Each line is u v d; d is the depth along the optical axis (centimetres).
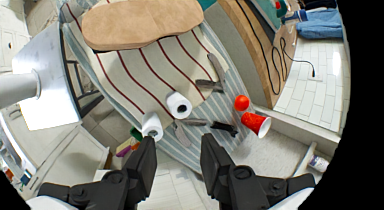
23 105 21.8
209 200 21.9
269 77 37.1
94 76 25.7
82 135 91.6
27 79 18.6
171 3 20.7
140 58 27.5
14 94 11.7
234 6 31.1
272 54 36.7
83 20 12.1
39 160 28.0
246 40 35.4
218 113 33.4
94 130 112.2
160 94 29.2
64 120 27.4
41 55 23.8
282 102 38.2
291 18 28.7
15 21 41.7
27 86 18.1
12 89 11.0
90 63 25.2
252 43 33.8
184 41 29.2
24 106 22.0
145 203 22.6
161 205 21.6
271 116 31.3
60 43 26.9
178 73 29.6
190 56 29.8
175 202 22.4
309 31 29.5
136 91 28.0
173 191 27.6
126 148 104.4
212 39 30.8
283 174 13.5
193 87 30.7
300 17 22.4
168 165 41.9
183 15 22.0
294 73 39.6
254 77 43.9
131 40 15.8
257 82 43.7
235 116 35.3
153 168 6.4
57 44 25.2
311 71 26.7
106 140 115.8
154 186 30.9
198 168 34.8
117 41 14.7
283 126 25.6
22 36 58.4
